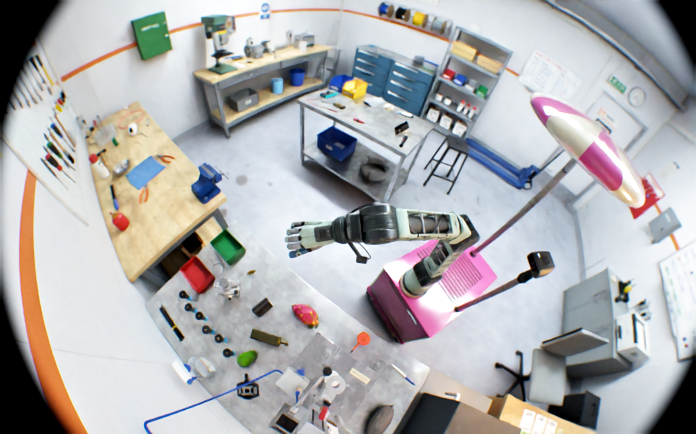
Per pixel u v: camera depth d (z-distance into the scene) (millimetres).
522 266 2255
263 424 568
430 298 1246
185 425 331
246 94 2872
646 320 957
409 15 2740
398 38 3258
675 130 1097
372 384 729
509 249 2378
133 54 1310
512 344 1668
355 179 2321
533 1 1699
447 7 2471
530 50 2209
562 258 2457
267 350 750
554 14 1652
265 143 2737
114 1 795
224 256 943
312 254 1950
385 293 1435
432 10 2623
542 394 1006
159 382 400
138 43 1231
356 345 819
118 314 465
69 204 481
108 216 846
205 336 717
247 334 769
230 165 2409
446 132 3560
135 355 399
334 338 832
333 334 841
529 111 2790
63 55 673
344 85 2096
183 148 2455
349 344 826
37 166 315
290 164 2574
